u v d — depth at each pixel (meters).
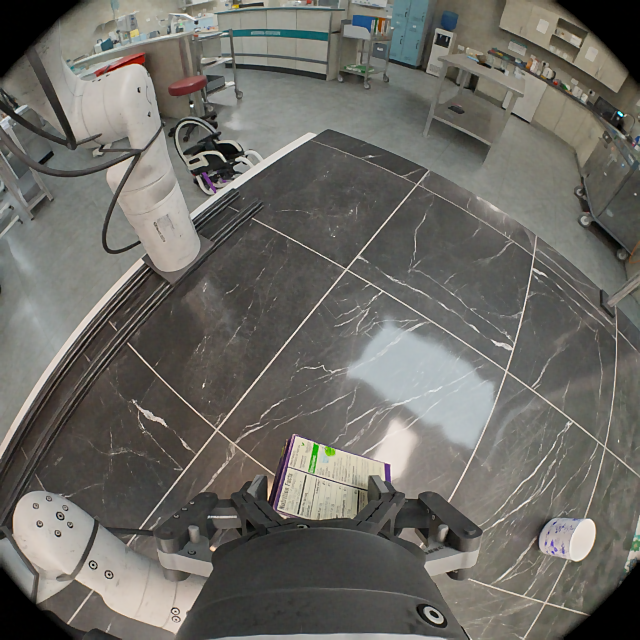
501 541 0.298
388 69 3.488
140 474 0.332
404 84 3.104
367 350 0.434
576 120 2.483
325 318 0.455
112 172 0.278
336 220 0.550
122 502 0.308
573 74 2.166
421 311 0.468
